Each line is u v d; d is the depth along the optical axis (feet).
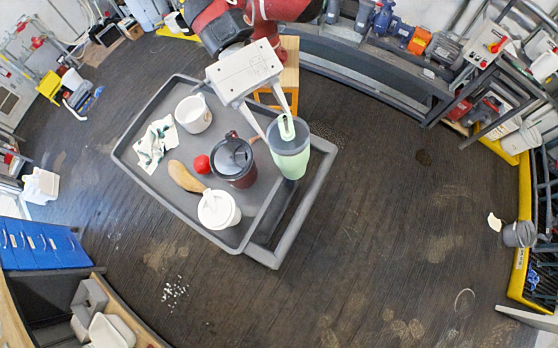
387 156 4.721
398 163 4.639
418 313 3.342
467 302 3.230
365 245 4.020
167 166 2.044
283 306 3.671
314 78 5.717
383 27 3.728
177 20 6.511
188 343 3.376
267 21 1.994
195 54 6.524
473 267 3.521
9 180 4.604
